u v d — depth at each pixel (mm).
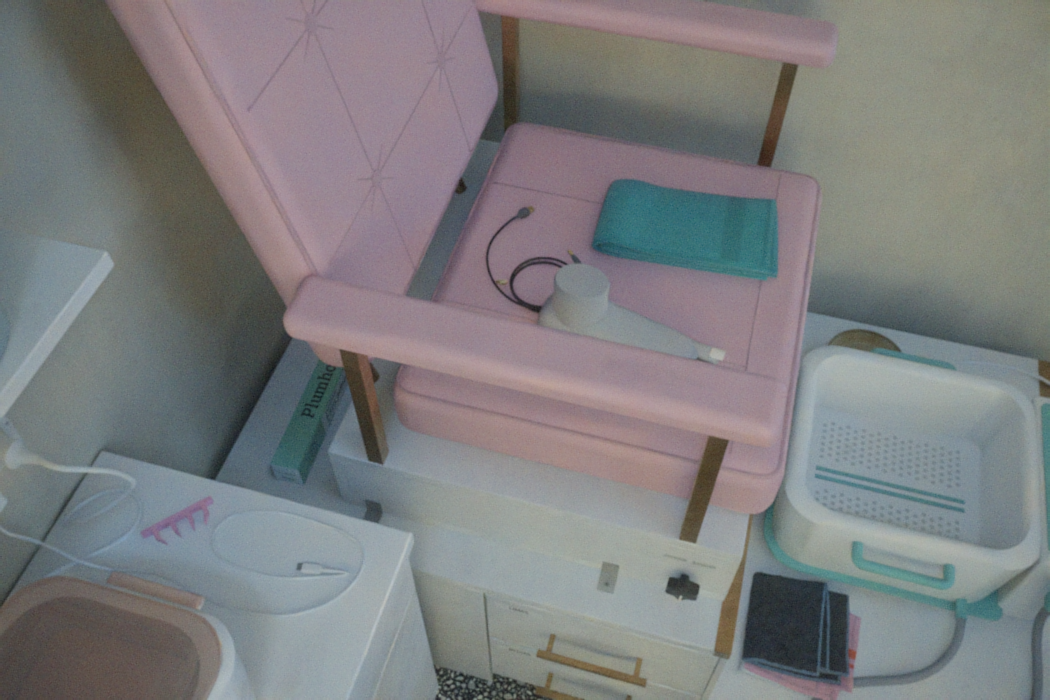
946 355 1808
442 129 1307
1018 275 1709
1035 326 1793
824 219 1732
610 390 956
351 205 1098
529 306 1286
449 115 1324
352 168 1093
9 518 1017
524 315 1282
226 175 952
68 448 1090
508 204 1409
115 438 1178
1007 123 1482
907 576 1363
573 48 1595
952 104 1483
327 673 988
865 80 1492
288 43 957
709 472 1059
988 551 1350
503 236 1370
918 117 1517
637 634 1300
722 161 1472
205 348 1348
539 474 1260
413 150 1231
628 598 1308
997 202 1601
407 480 1282
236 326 1424
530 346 987
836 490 1564
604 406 967
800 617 1475
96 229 1053
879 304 1860
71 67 958
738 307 1290
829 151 1614
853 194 1671
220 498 1110
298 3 968
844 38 1447
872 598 1517
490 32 1617
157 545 1074
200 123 902
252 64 906
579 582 1322
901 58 1447
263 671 989
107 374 1133
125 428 1195
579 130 1729
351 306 1019
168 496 1112
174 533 1083
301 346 1571
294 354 1561
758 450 1155
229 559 1064
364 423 1193
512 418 1191
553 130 1513
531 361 975
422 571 1333
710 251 1321
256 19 906
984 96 1457
